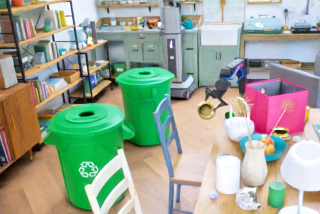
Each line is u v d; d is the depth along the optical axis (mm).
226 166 1664
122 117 2750
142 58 5492
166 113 3754
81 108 2885
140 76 3624
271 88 2394
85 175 2698
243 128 2101
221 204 1629
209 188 1750
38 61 3948
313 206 1575
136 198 1885
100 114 2740
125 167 1824
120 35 5457
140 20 5714
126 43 5469
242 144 2022
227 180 1671
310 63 5259
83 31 5079
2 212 2892
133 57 5527
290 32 4997
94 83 5350
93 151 2620
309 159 1296
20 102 3326
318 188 1305
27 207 2933
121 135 2757
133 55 5514
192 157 2622
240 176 1830
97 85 5386
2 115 3131
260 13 5323
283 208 1549
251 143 1659
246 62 2299
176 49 4781
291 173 1339
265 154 1904
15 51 3730
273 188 1553
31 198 3047
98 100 5232
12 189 3194
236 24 5362
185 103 4895
